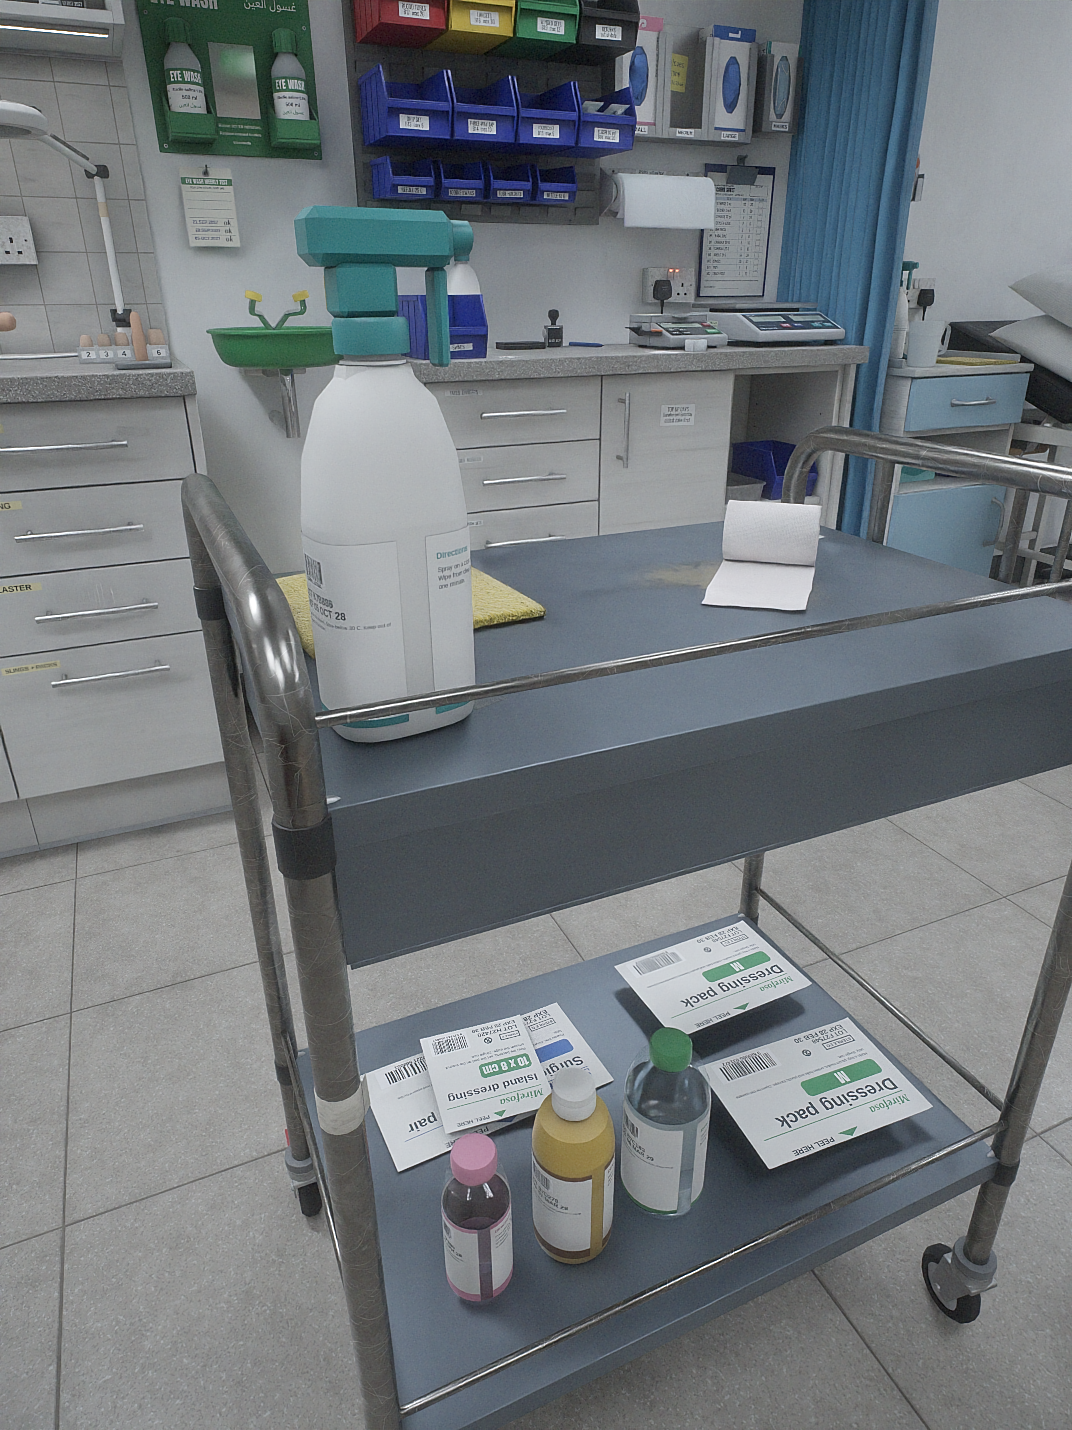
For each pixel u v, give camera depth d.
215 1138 1.207
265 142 1.959
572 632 0.653
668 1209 0.806
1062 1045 1.345
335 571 0.449
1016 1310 0.996
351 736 0.489
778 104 2.303
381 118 1.877
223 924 1.619
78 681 1.647
